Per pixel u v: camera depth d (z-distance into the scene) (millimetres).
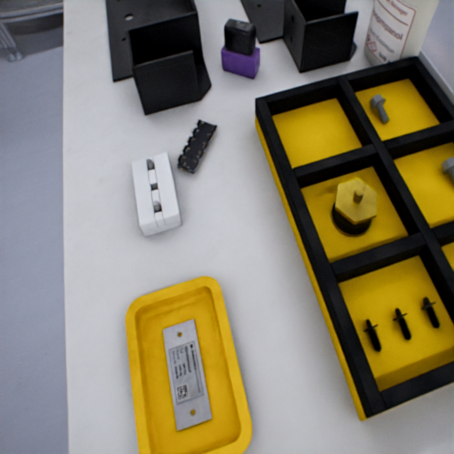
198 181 488
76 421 357
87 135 536
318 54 559
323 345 381
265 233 446
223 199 472
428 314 369
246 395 362
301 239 412
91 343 393
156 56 571
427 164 457
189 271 427
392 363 349
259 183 481
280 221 453
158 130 534
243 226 452
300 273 419
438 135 450
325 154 472
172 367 372
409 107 504
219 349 380
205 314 399
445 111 471
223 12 665
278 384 365
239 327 393
